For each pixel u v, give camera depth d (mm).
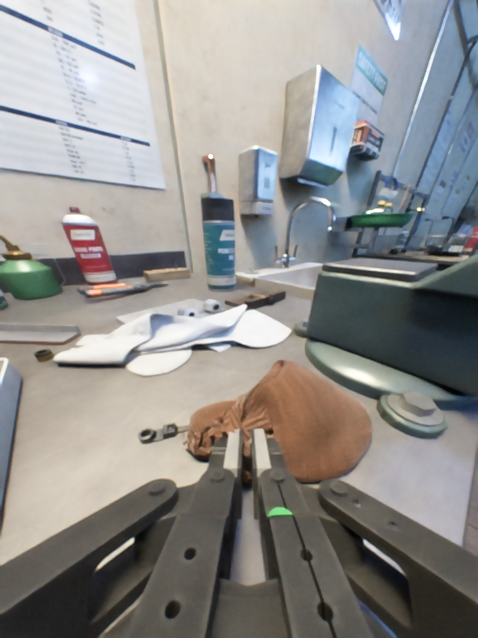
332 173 900
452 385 156
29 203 466
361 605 78
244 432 114
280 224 993
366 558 61
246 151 682
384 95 1073
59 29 396
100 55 440
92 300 428
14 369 189
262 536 68
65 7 390
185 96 561
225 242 430
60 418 156
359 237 1482
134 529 56
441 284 131
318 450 118
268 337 266
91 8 408
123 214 584
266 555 62
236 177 752
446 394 160
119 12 432
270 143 780
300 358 231
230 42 574
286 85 726
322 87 671
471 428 149
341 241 1437
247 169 704
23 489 113
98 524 55
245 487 114
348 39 805
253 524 100
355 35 817
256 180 704
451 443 138
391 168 1452
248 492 112
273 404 126
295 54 701
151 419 155
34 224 484
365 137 997
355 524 56
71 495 110
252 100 675
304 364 221
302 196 1008
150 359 224
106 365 219
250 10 572
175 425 147
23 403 170
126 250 627
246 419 124
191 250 765
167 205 646
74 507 106
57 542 50
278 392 128
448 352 150
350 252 1598
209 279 483
